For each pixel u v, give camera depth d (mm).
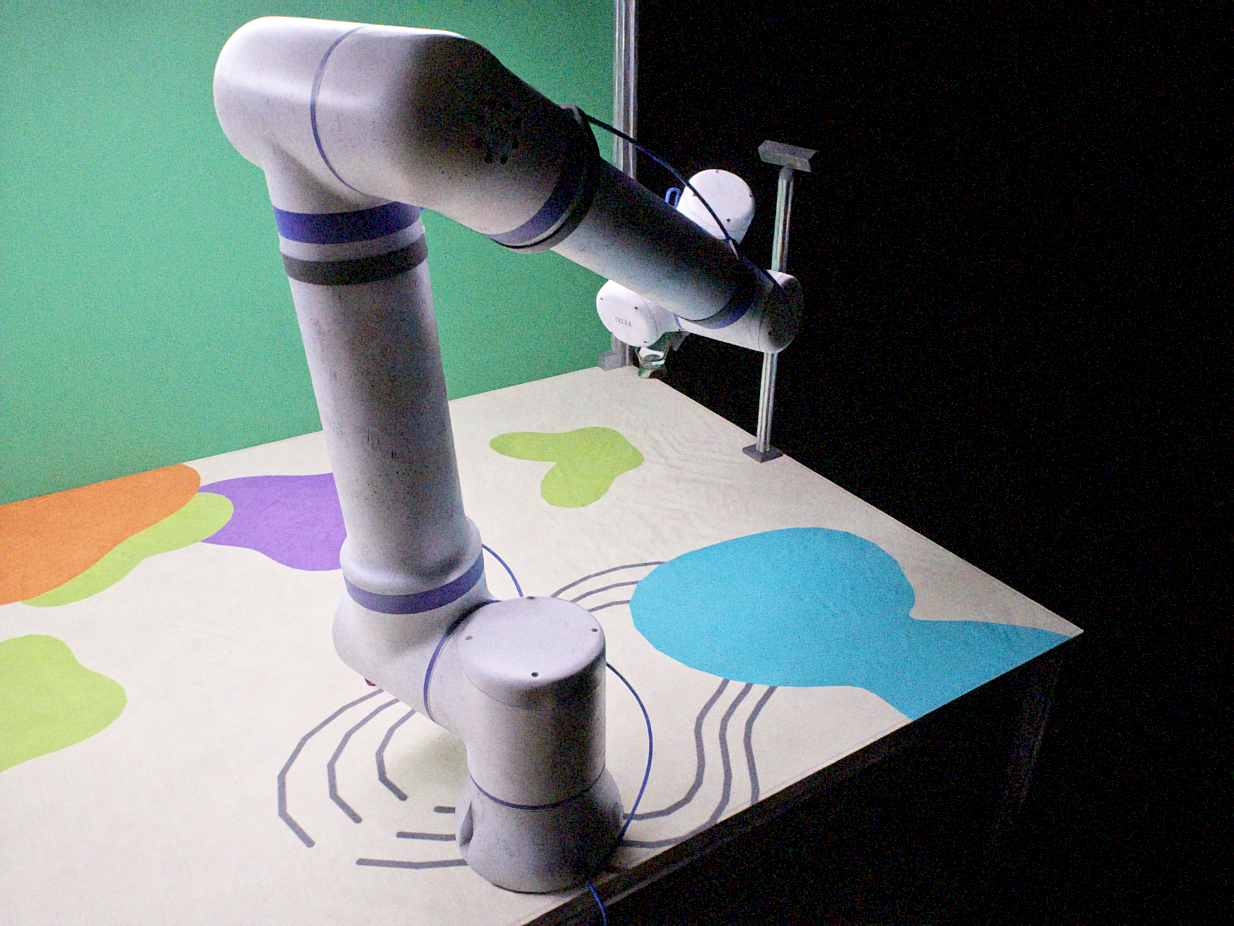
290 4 1768
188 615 1561
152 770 1274
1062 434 1645
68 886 1119
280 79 807
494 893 1115
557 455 2045
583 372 2430
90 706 1377
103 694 1399
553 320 2340
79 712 1366
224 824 1198
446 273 2143
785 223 1824
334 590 1623
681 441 2106
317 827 1195
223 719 1357
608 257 968
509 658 1029
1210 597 1504
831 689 1420
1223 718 1536
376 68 747
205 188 1817
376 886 1122
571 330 2379
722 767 1286
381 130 746
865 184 1860
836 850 1999
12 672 1438
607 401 2282
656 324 1292
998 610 1589
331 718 1360
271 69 815
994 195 1636
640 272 1013
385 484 1010
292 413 2085
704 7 2103
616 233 943
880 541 1766
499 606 1108
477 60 750
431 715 1113
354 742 1320
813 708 1385
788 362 2170
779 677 1442
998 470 1773
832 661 1475
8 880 1125
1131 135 1425
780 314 1227
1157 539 1552
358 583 1079
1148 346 1484
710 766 1287
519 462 2017
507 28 1996
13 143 1632
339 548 1733
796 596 1618
